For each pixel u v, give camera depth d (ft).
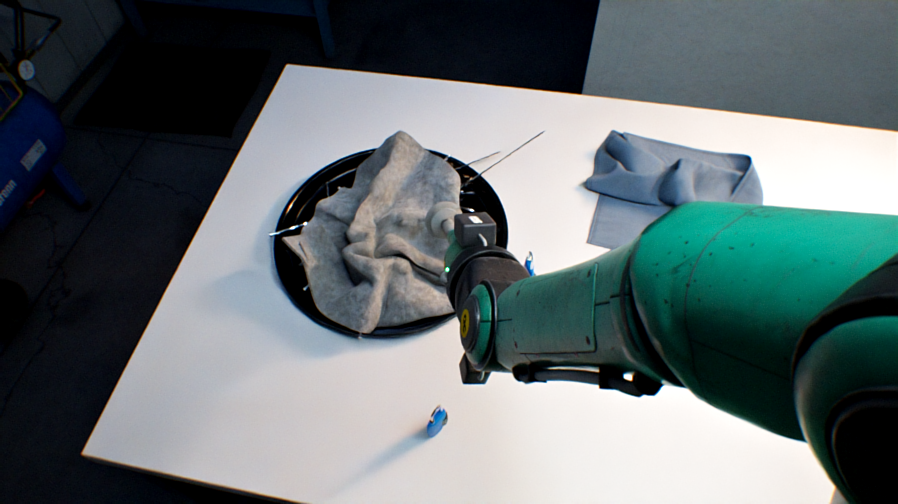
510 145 3.131
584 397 2.340
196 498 2.916
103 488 4.721
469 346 1.396
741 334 0.606
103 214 6.353
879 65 3.884
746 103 4.379
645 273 0.726
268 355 2.479
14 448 4.920
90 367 5.332
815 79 4.084
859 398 0.453
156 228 6.223
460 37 7.930
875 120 4.217
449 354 2.461
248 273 2.716
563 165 3.041
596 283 0.917
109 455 2.254
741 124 3.179
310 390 2.387
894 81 3.945
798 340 0.531
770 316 0.571
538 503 2.120
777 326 0.565
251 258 2.763
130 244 6.113
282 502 2.208
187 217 6.296
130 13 7.796
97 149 6.921
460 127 3.217
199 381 2.420
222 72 7.623
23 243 6.159
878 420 0.439
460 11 8.268
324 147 3.159
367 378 2.410
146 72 7.677
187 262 2.760
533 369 1.201
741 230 0.652
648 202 2.853
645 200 2.848
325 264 2.611
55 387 5.228
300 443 2.266
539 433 2.264
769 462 2.175
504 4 8.338
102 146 6.947
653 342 0.737
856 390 0.456
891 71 3.895
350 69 7.611
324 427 2.299
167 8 8.533
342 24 8.170
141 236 6.168
